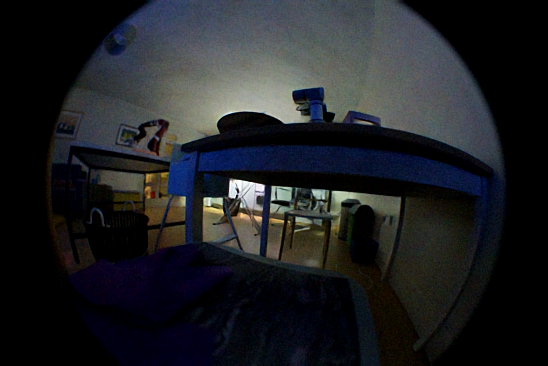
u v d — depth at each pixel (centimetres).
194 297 11.0
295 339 8.4
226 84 168.4
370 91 115.1
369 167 23.2
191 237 39.4
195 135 347.9
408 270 49.8
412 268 46.5
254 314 11.7
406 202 68.1
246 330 9.2
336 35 66.2
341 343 7.0
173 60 90.2
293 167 28.9
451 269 17.2
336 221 260.1
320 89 52.8
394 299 47.1
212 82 158.8
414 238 52.7
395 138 17.7
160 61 81.3
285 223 103.0
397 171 20.8
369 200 152.8
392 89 64.7
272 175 93.1
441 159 15.4
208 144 33.6
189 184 39.7
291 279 19.7
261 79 160.5
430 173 17.2
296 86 171.5
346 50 83.2
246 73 146.4
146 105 170.0
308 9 40.0
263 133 27.0
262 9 43.7
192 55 93.7
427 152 16.5
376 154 22.5
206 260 22.2
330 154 26.1
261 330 9.4
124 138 154.7
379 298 52.8
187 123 294.8
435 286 22.9
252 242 149.9
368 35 49.6
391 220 87.4
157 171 163.5
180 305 8.9
